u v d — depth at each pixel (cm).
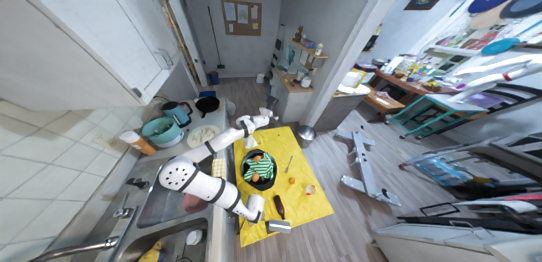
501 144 140.4
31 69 43.7
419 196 170.0
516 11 195.5
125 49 53.7
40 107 52.2
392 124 269.3
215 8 255.0
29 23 37.1
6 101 49.5
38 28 37.8
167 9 220.4
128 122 86.7
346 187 168.4
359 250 128.3
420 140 241.6
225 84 342.2
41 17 36.5
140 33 62.9
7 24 37.0
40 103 51.2
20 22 36.9
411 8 278.3
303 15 195.5
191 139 99.8
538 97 189.5
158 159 88.8
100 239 62.1
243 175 94.0
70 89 49.1
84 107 54.8
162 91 128.2
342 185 169.8
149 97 61.8
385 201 149.9
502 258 72.0
